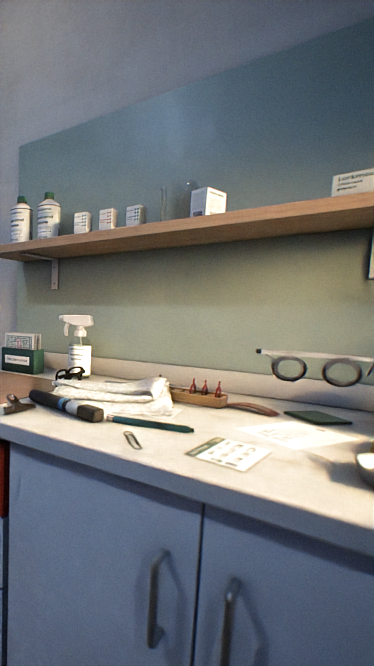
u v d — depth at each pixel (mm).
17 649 677
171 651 488
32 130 1251
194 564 461
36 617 641
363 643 362
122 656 536
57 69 1172
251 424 644
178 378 976
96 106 1095
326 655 381
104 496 538
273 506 385
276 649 410
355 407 753
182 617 476
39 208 1098
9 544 672
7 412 676
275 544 404
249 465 464
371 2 713
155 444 539
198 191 786
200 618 461
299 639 395
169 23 949
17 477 648
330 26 753
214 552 445
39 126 1231
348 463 480
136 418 629
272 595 409
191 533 461
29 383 971
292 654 400
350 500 384
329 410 747
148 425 613
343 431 612
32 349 1118
